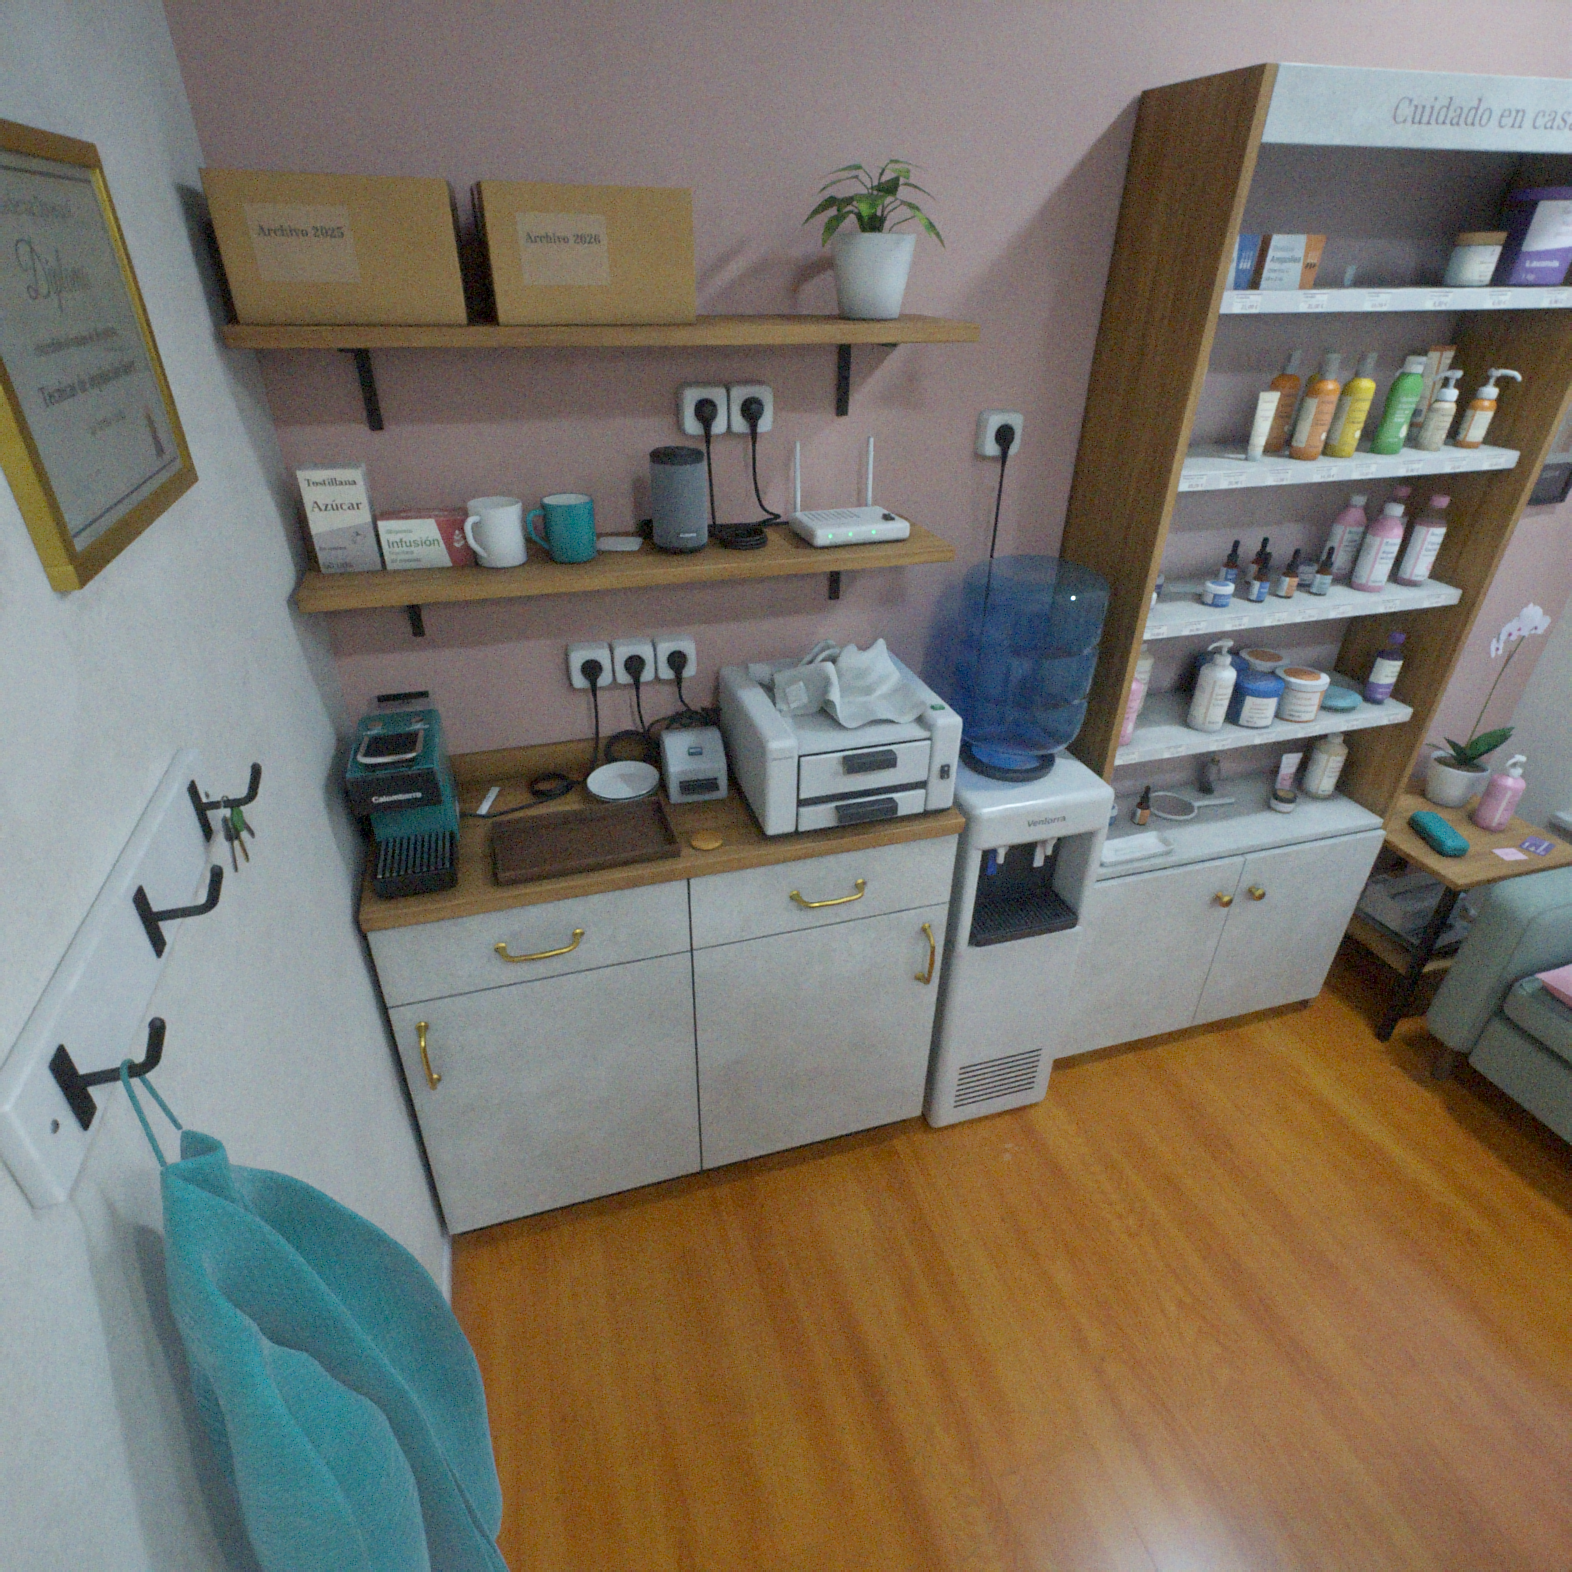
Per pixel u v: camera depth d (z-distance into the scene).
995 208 1.548
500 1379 1.681
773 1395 1.663
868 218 1.394
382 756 1.337
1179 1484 1.557
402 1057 1.578
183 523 0.928
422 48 1.238
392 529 1.380
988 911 1.959
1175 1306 1.814
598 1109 1.782
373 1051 1.448
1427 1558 1.481
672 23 1.302
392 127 1.268
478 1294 1.814
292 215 1.104
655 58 1.316
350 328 1.161
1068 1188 2.035
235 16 1.173
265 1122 0.913
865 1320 1.780
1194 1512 1.524
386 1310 0.797
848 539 1.544
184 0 1.154
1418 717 2.097
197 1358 0.633
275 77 1.211
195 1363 0.638
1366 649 2.199
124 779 0.709
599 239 1.205
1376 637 2.170
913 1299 1.816
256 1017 0.929
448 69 1.256
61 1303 0.536
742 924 1.658
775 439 1.627
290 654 1.283
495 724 1.735
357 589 1.327
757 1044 1.824
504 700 1.717
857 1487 1.544
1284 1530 1.507
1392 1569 1.468
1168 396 1.549
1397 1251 1.924
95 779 0.663
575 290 1.223
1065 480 1.837
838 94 1.402
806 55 1.367
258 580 1.175
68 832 0.615
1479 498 1.906
